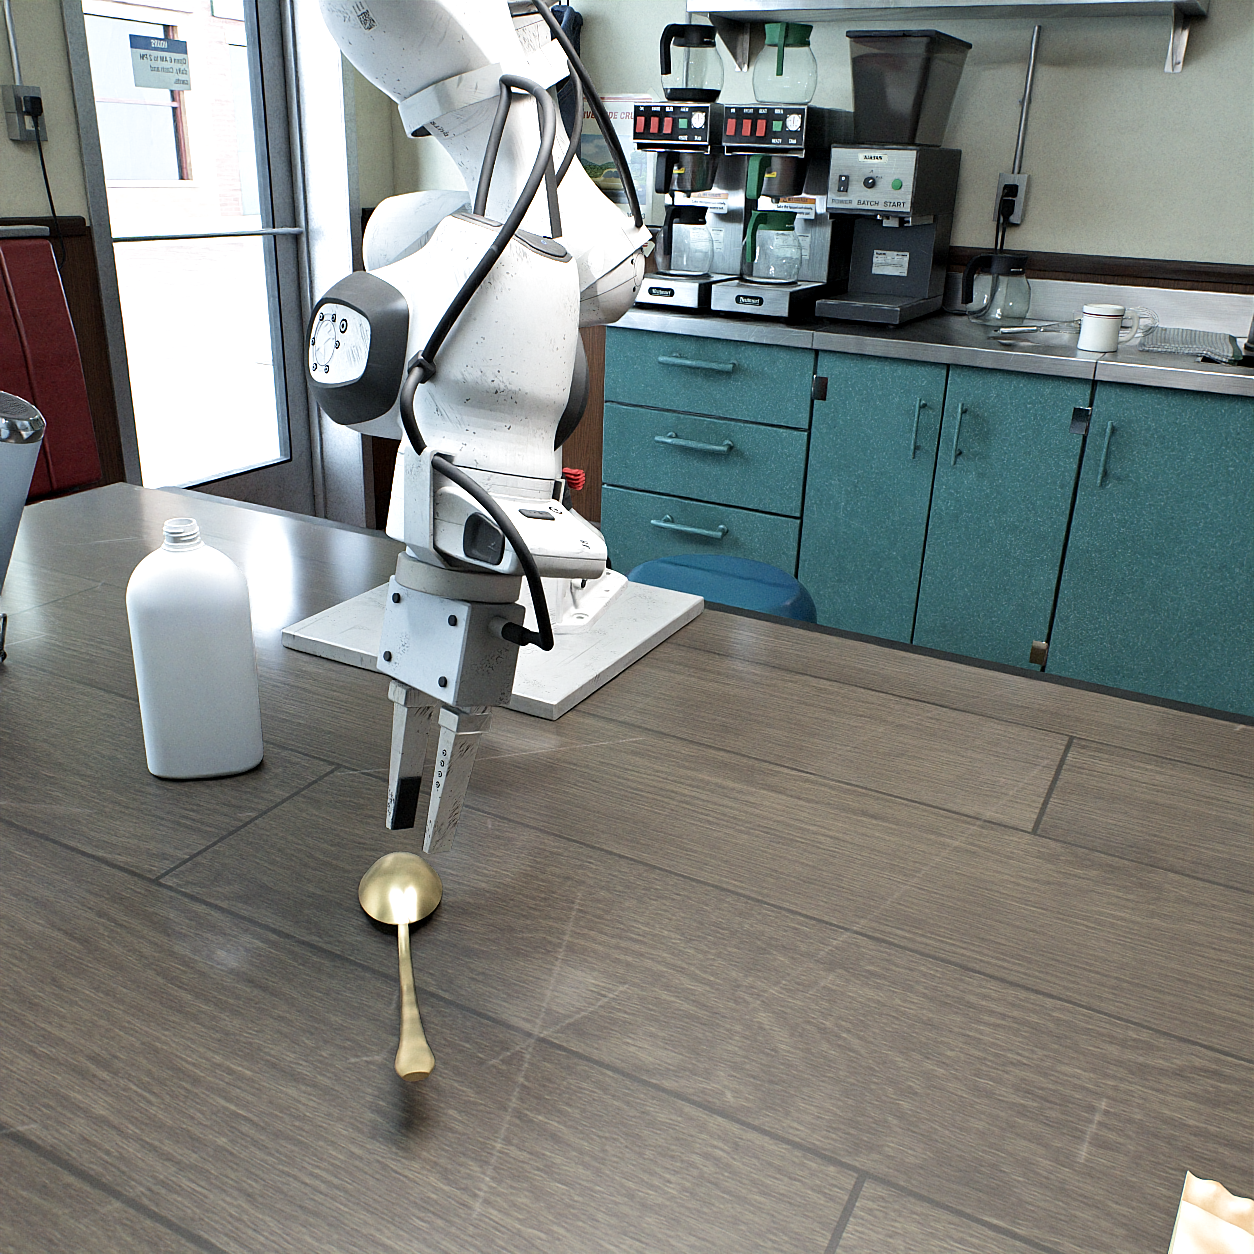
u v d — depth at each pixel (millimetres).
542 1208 534
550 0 916
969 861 811
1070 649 2698
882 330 2766
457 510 612
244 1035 629
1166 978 703
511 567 588
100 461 3124
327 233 3795
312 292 3899
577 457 3900
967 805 882
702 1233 525
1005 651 2772
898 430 2728
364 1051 621
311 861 782
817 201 2968
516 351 610
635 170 3493
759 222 2824
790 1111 593
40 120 2747
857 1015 661
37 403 2751
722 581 2415
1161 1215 544
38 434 959
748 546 3005
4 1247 507
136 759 901
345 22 693
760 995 674
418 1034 599
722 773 913
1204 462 2447
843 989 681
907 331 2765
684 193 2973
